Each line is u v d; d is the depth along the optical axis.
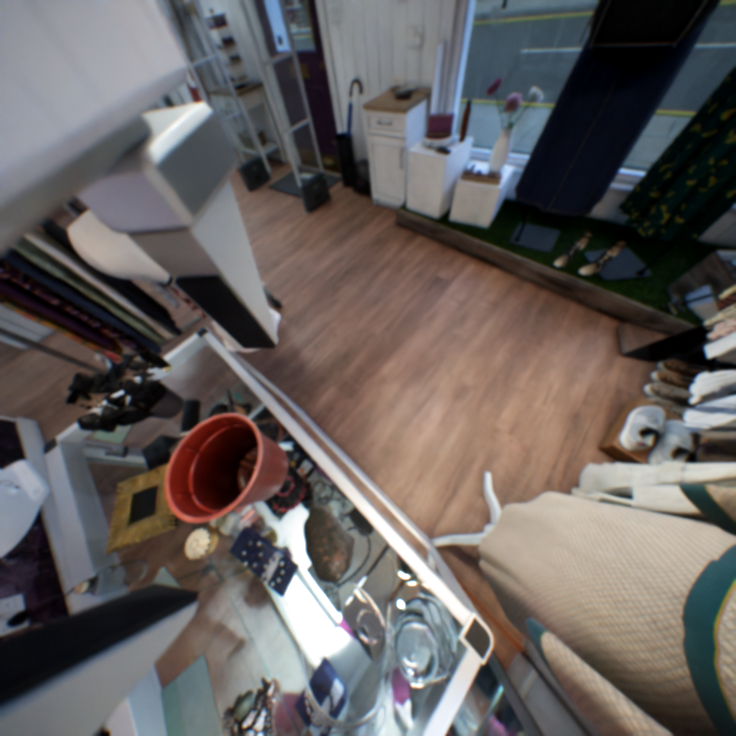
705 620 0.224
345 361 1.683
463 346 1.617
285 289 2.145
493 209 1.831
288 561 0.634
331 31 2.066
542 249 1.752
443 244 2.154
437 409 1.429
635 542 0.358
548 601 0.403
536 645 0.341
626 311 1.489
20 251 1.004
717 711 0.203
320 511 0.426
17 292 1.062
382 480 1.280
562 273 1.624
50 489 1.450
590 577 0.360
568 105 1.207
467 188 1.814
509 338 1.600
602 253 1.656
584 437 1.253
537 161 1.422
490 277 1.890
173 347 1.975
